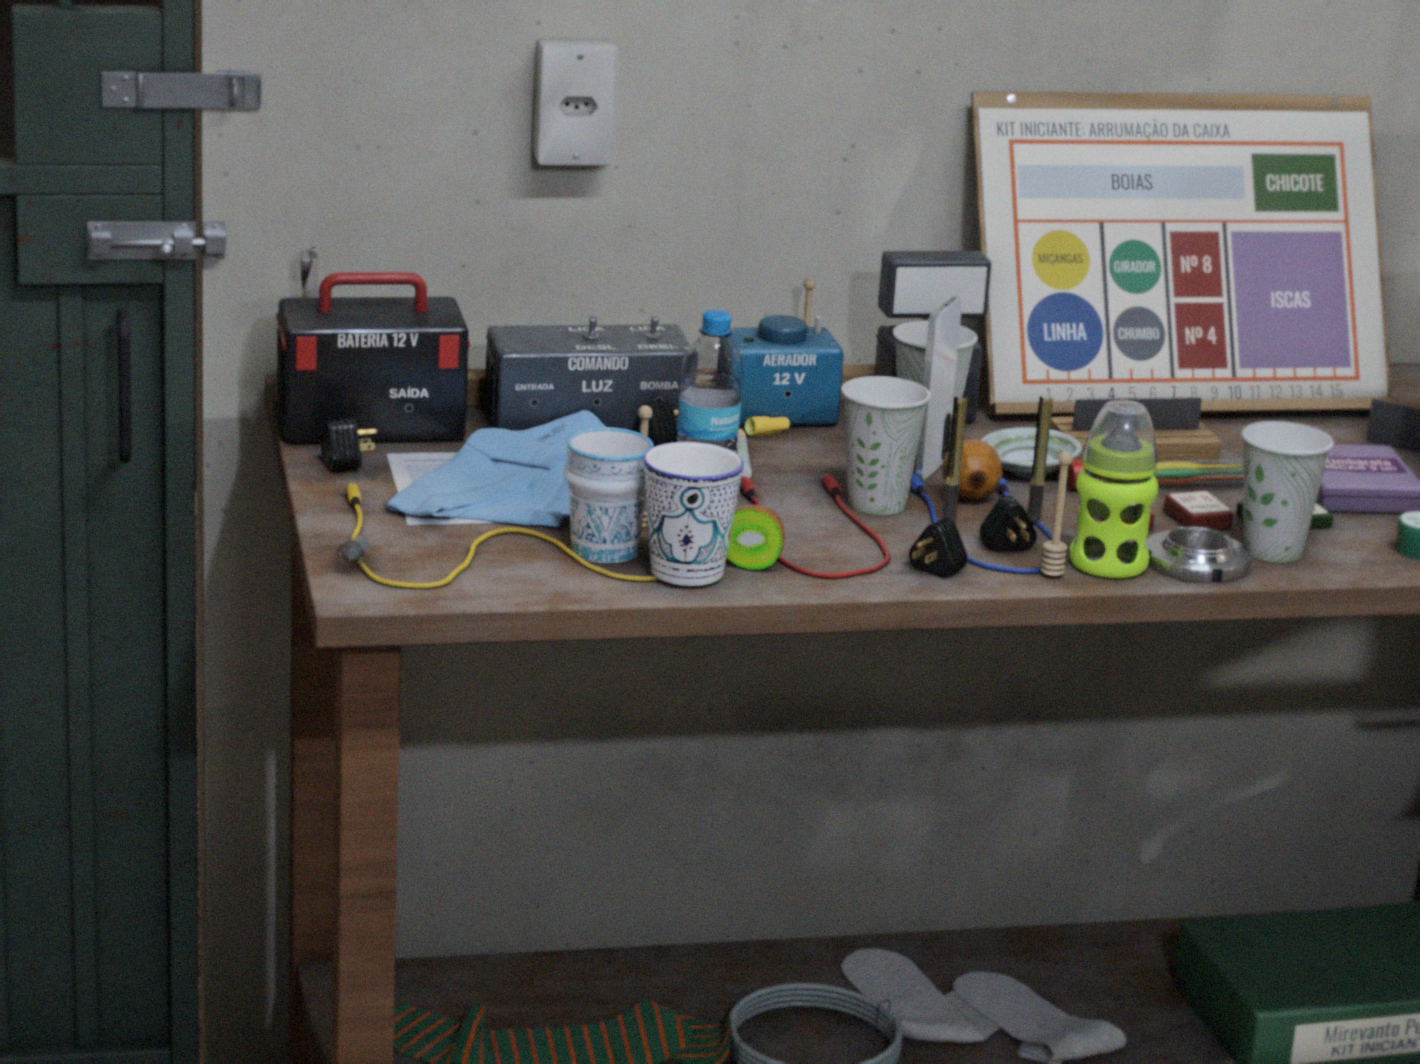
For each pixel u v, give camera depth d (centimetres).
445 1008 308.4
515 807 324.9
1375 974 310.5
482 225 300.1
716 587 255.2
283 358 279.8
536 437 283.6
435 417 283.0
